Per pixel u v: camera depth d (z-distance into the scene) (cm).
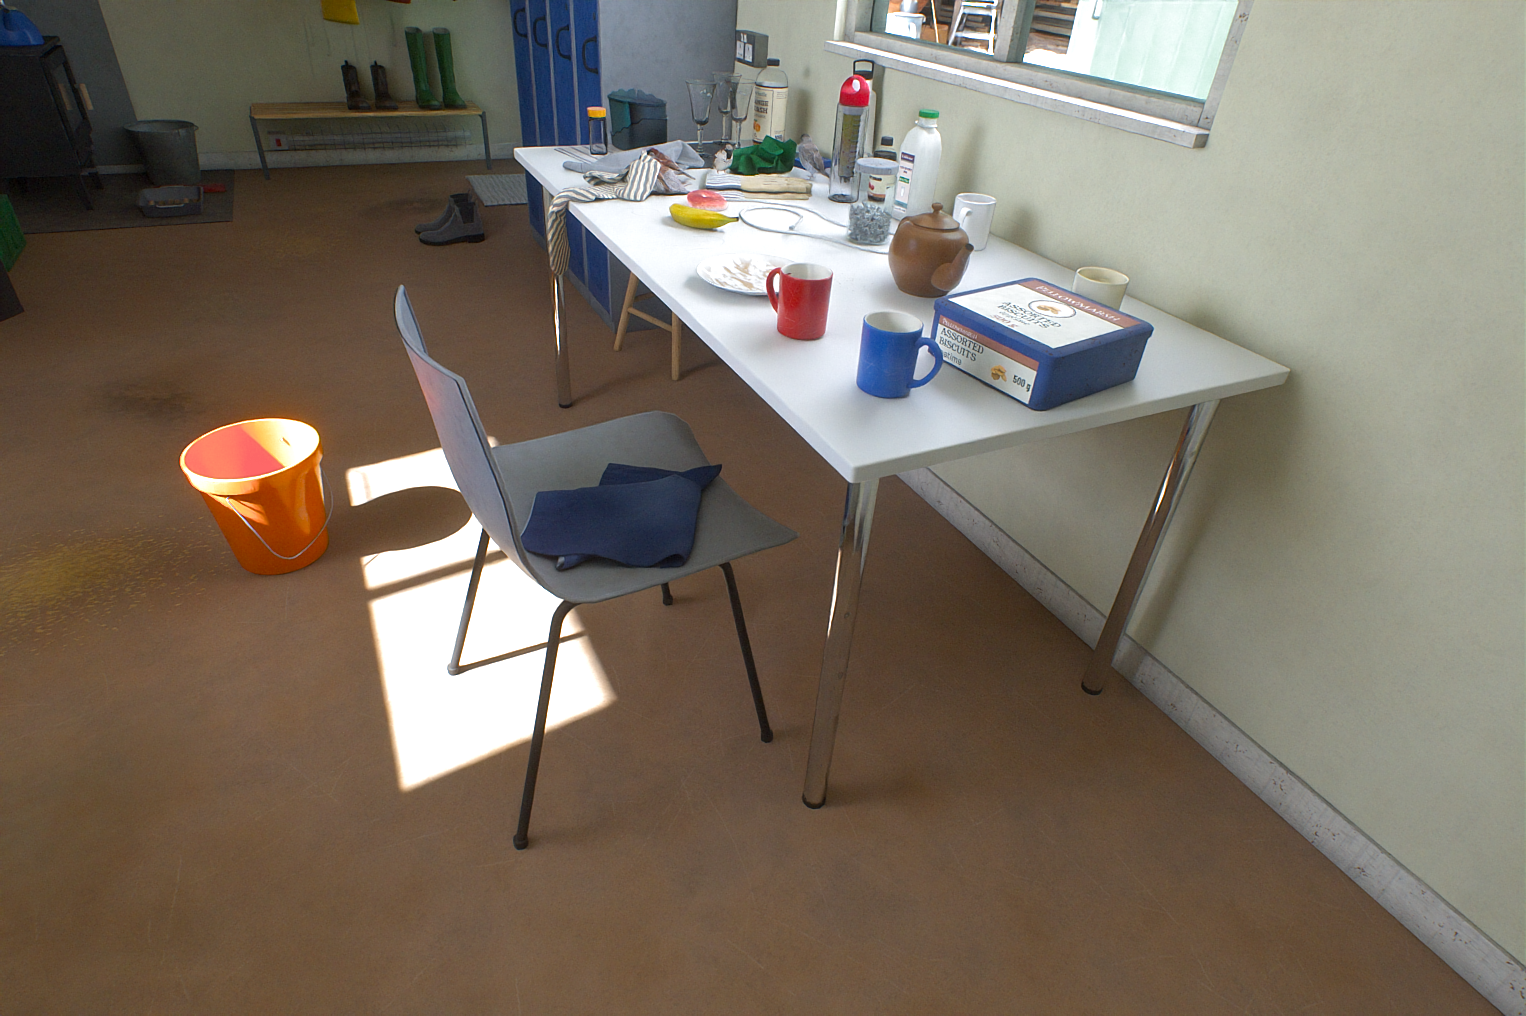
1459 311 111.2
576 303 329.6
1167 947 128.4
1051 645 183.0
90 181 423.6
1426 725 125.5
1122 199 154.0
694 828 140.4
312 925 123.3
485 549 149.3
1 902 123.3
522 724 156.3
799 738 157.5
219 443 184.2
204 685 159.4
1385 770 132.4
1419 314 115.4
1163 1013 120.3
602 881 131.7
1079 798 150.2
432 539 200.6
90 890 125.6
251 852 132.1
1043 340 110.5
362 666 165.8
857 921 128.8
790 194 194.5
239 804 139.0
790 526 213.9
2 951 117.7
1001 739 160.3
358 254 360.6
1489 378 109.8
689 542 126.6
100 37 406.7
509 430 245.2
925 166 177.5
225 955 119.1
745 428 254.8
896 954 125.0
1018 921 130.4
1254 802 151.8
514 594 186.1
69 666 161.2
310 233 379.5
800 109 245.5
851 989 120.4
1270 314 133.9
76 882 126.5
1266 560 143.2
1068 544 184.3
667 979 120.0
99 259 337.4
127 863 129.4
